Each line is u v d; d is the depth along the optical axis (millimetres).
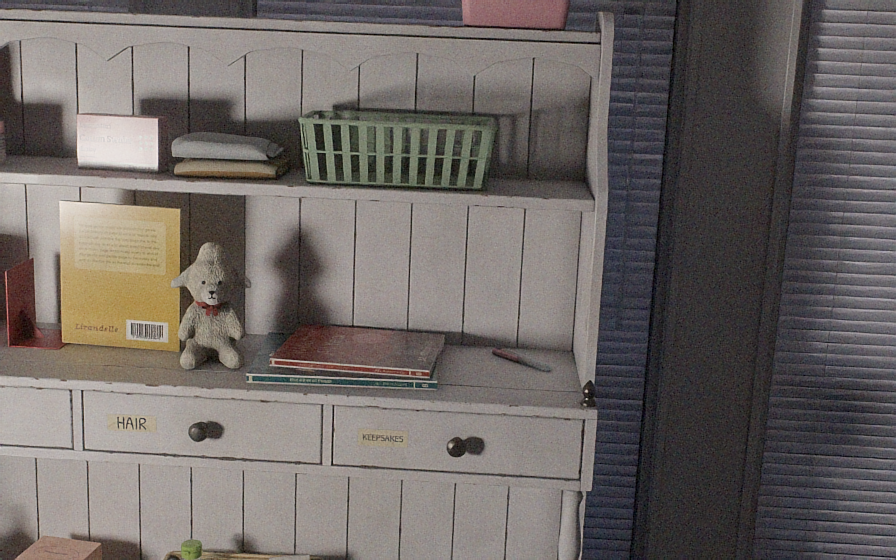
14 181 1716
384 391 1684
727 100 1931
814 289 2026
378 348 1812
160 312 1829
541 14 1713
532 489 1992
